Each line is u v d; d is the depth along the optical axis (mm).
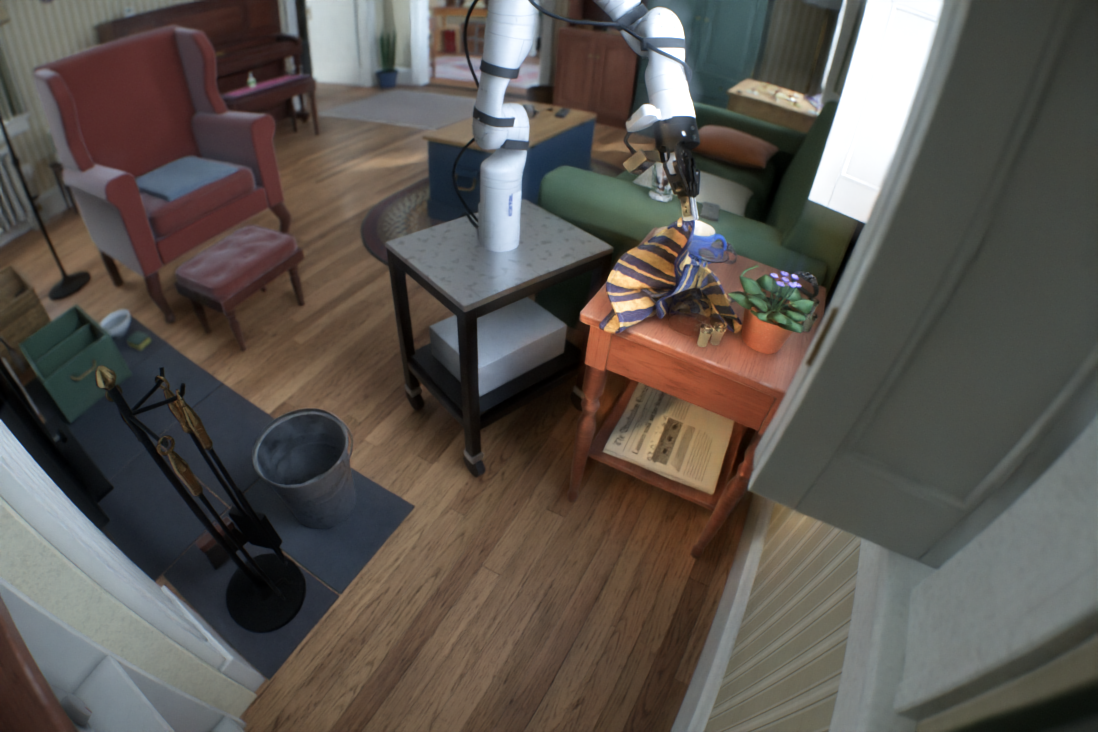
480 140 961
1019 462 259
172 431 1381
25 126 2173
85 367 1352
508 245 1139
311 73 5298
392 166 3049
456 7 6637
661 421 1281
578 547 1239
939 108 184
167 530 1137
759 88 2498
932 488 313
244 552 820
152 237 1540
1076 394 214
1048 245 189
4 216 2212
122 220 1404
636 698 968
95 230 1644
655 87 739
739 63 3150
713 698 803
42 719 213
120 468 1254
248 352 1679
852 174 860
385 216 2478
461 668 997
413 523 1254
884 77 716
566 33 3621
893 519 344
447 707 931
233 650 933
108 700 446
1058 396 225
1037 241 192
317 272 2080
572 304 1581
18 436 715
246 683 855
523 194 2294
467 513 1290
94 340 1527
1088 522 175
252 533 1019
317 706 895
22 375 1490
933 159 200
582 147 2667
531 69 6030
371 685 947
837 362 298
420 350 1408
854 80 751
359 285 2017
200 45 1629
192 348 1676
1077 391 213
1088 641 154
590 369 999
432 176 2325
